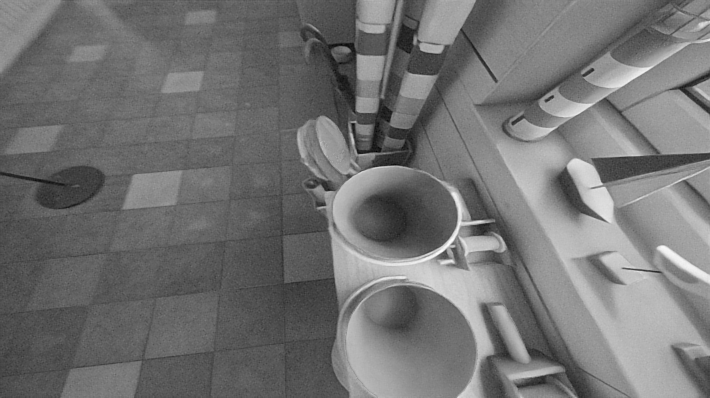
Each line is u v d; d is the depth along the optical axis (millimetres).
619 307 261
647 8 249
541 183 337
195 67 1749
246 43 1887
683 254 263
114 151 1384
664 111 278
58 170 1324
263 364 892
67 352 917
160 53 1837
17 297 1013
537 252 335
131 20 2073
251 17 2074
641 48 212
